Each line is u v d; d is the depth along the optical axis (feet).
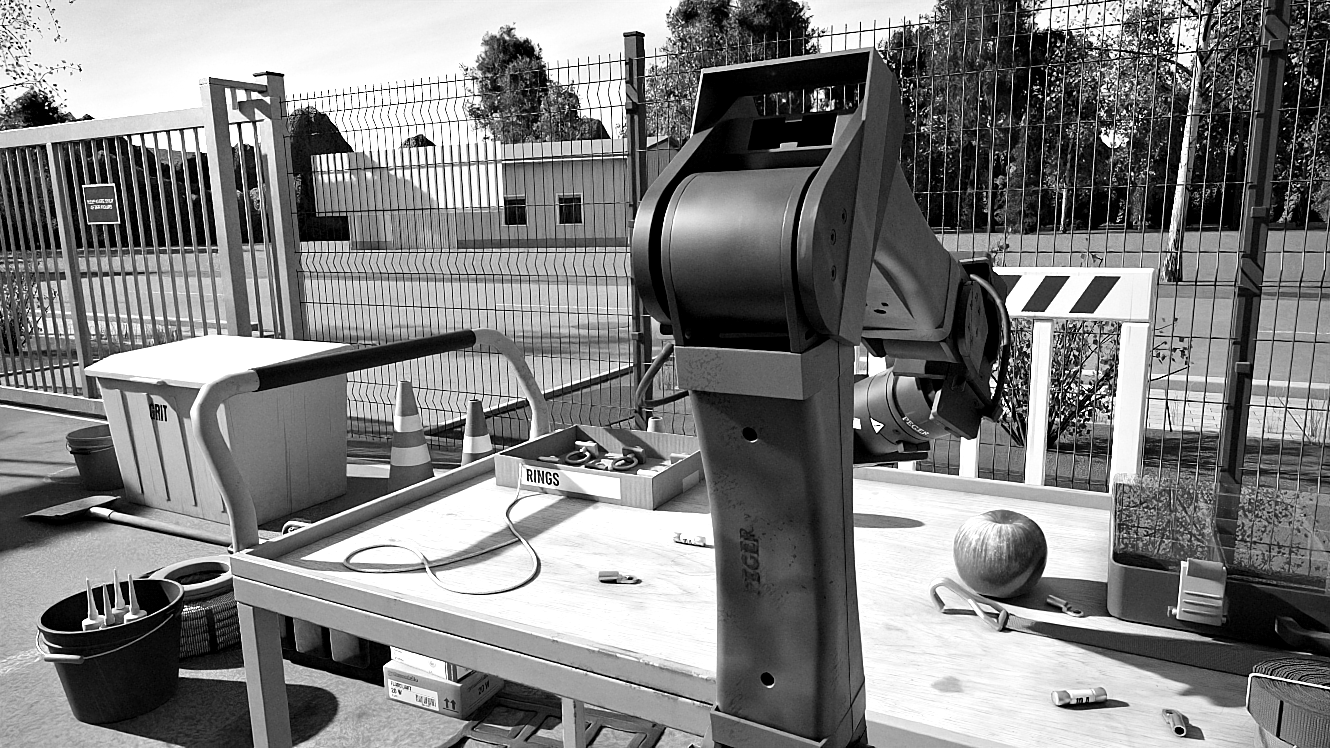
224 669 7.555
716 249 1.069
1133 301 7.405
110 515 11.330
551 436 4.250
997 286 2.123
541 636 2.363
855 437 2.212
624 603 2.679
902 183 1.361
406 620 2.610
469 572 2.942
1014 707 2.073
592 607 2.656
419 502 3.690
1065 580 2.774
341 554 3.128
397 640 2.645
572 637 2.344
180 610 7.106
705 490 3.766
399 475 11.009
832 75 1.223
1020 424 14.518
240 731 6.622
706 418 1.196
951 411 1.948
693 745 5.798
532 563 3.007
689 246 1.089
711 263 1.076
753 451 1.183
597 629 2.513
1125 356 7.501
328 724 6.689
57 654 6.509
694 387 1.164
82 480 12.842
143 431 11.620
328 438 11.955
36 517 11.678
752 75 1.254
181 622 7.684
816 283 1.024
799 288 1.030
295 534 3.181
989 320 2.071
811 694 1.255
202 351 12.055
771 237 1.030
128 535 10.914
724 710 1.339
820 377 1.107
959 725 2.005
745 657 1.306
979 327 1.856
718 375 1.138
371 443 15.218
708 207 1.085
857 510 3.470
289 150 14.579
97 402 17.281
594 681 2.300
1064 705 2.077
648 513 3.489
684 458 4.000
